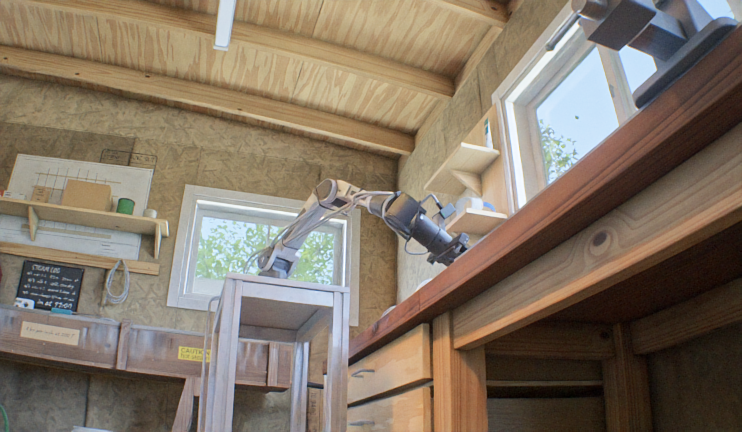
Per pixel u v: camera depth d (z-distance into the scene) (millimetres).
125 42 2813
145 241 2987
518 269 937
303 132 3546
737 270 956
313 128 3257
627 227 677
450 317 1169
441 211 1253
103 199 2792
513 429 1212
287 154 3498
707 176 547
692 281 1015
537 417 1243
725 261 907
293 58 2698
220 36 2479
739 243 824
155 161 3192
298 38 2714
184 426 2235
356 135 3330
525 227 822
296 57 2690
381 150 3663
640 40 527
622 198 681
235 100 3164
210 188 3228
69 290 2724
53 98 3122
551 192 764
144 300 2860
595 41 539
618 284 1022
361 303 3260
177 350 2445
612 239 704
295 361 1644
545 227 772
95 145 3102
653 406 1249
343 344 1263
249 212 3345
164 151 3236
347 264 3330
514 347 1218
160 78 3064
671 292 1083
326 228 3512
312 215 1396
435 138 3043
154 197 3104
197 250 3188
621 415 1235
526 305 895
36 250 2733
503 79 2319
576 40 1892
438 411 1141
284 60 2915
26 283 2651
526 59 2112
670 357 1226
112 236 2932
